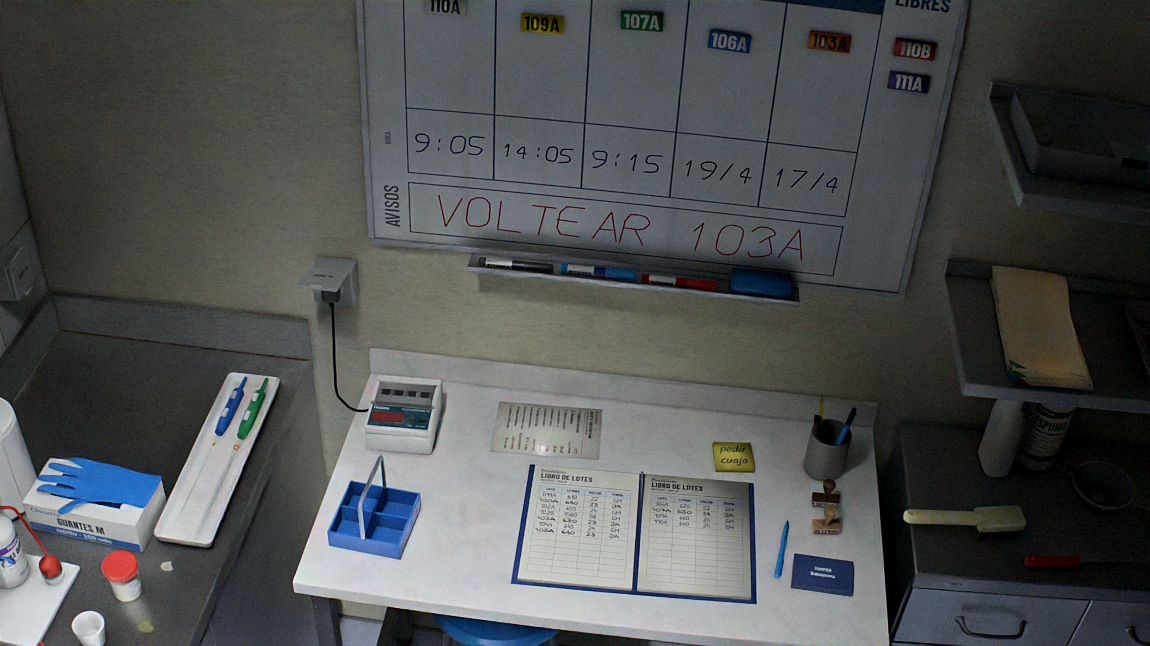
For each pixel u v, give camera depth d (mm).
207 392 2449
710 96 2067
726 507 2279
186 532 2140
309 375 2547
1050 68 1962
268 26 2093
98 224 2413
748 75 2033
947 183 2130
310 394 2584
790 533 2245
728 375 2465
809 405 2468
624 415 2486
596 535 2211
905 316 2322
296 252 2399
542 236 2288
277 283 2454
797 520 2272
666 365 2467
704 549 2193
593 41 2028
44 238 2453
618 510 2263
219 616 2102
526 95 2107
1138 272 2188
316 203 2320
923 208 2145
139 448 2307
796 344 2396
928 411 2462
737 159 2137
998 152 2077
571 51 2045
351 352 2545
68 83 2207
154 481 2143
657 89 2071
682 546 2197
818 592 2132
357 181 2279
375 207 2290
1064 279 2178
